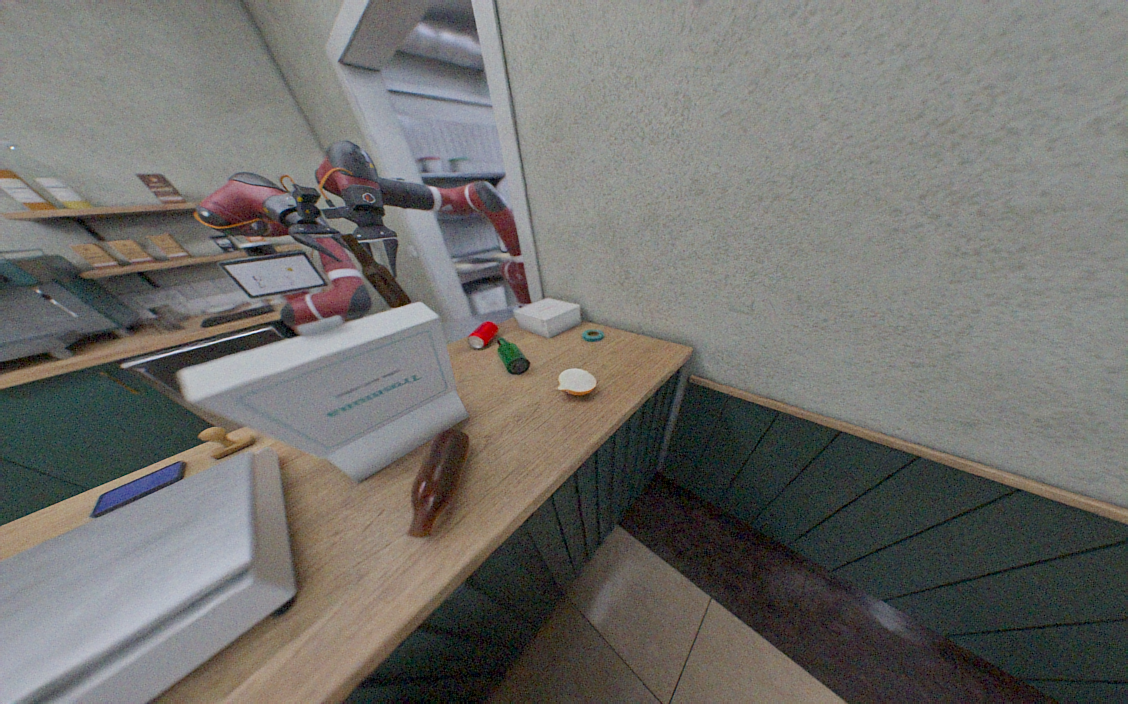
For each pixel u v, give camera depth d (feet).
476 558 1.125
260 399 0.861
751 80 1.365
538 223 2.860
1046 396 1.297
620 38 1.610
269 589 0.947
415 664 1.189
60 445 3.893
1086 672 1.773
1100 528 1.387
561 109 2.061
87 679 0.725
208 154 4.867
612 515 2.837
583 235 2.563
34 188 3.964
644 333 2.725
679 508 3.686
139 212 4.332
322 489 1.465
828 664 2.391
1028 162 1.027
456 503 1.318
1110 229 0.995
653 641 2.617
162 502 1.137
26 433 3.670
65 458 3.966
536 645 2.671
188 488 1.189
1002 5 0.914
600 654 2.577
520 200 2.793
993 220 1.139
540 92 2.096
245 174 2.137
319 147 5.775
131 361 4.024
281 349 0.896
